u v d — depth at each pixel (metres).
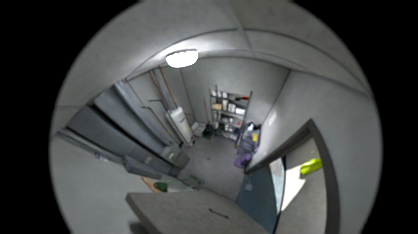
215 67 1.105
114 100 0.389
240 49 0.354
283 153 0.747
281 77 0.782
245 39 0.157
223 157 2.465
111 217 0.110
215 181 2.092
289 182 1.667
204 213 0.450
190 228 0.231
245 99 1.339
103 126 0.354
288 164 2.010
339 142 0.132
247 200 1.780
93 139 0.277
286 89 0.775
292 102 0.624
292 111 0.620
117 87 0.323
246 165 2.213
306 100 0.390
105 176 0.240
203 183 2.067
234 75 1.141
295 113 0.562
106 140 0.419
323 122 0.236
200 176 2.171
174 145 1.566
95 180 0.150
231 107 1.592
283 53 0.191
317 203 0.630
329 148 0.189
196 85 1.628
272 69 0.754
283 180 1.953
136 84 0.710
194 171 2.249
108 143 0.448
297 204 1.066
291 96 0.644
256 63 0.791
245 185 1.957
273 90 1.050
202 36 0.147
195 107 2.380
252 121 1.956
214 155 2.509
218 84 1.440
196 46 0.272
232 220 0.488
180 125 1.768
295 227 0.772
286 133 0.695
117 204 0.185
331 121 0.178
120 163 0.538
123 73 0.221
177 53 0.298
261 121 1.810
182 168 2.202
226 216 0.535
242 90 1.360
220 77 1.275
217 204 0.856
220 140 2.809
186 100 2.079
